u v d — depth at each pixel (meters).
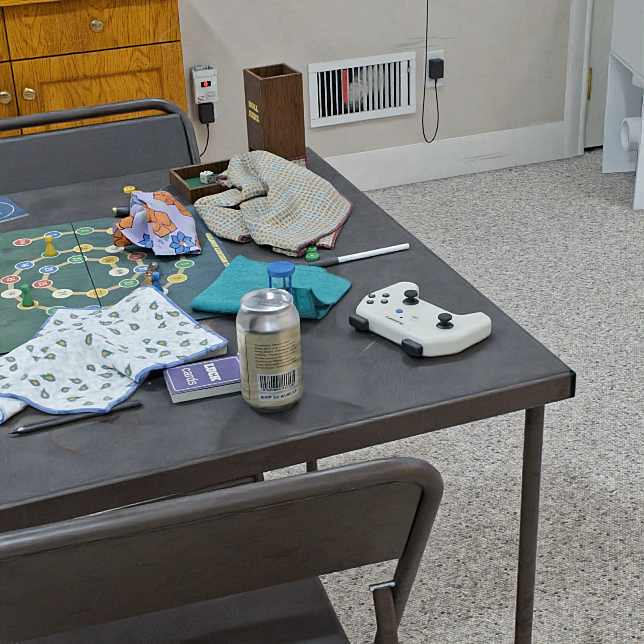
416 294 1.432
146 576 1.080
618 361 2.790
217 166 1.927
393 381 1.326
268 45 3.539
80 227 1.754
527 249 3.378
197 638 1.341
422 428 1.289
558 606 2.045
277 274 1.409
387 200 3.752
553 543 2.198
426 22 3.677
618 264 3.266
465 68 3.788
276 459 1.237
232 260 1.629
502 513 2.285
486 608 2.047
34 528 0.978
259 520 1.056
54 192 1.895
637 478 2.370
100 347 1.357
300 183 1.776
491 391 1.305
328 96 3.669
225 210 1.727
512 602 2.058
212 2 3.429
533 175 3.901
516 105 3.906
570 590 2.080
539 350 1.377
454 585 2.104
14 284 1.585
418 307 1.428
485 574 2.127
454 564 2.155
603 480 2.369
